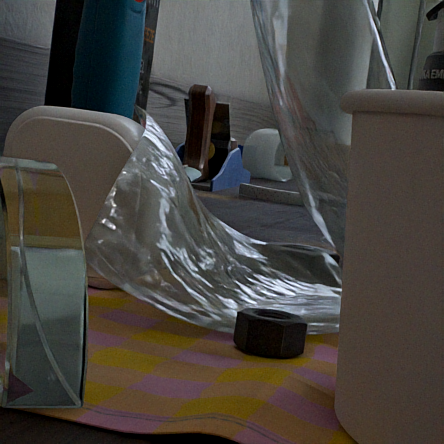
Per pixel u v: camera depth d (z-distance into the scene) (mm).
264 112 1946
